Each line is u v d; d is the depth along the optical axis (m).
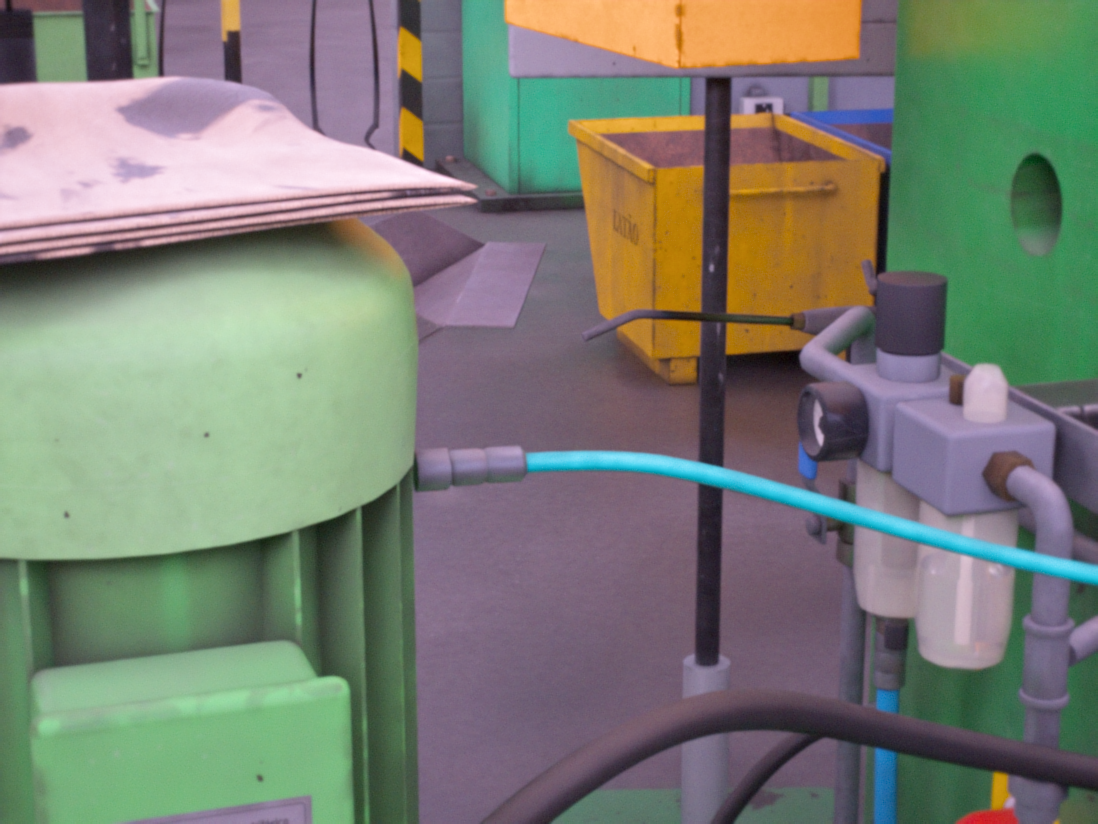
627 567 3.430
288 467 0.715
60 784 0.662
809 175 4.400
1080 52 1.208
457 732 2.837
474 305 1.677
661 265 4.378
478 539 3.558
